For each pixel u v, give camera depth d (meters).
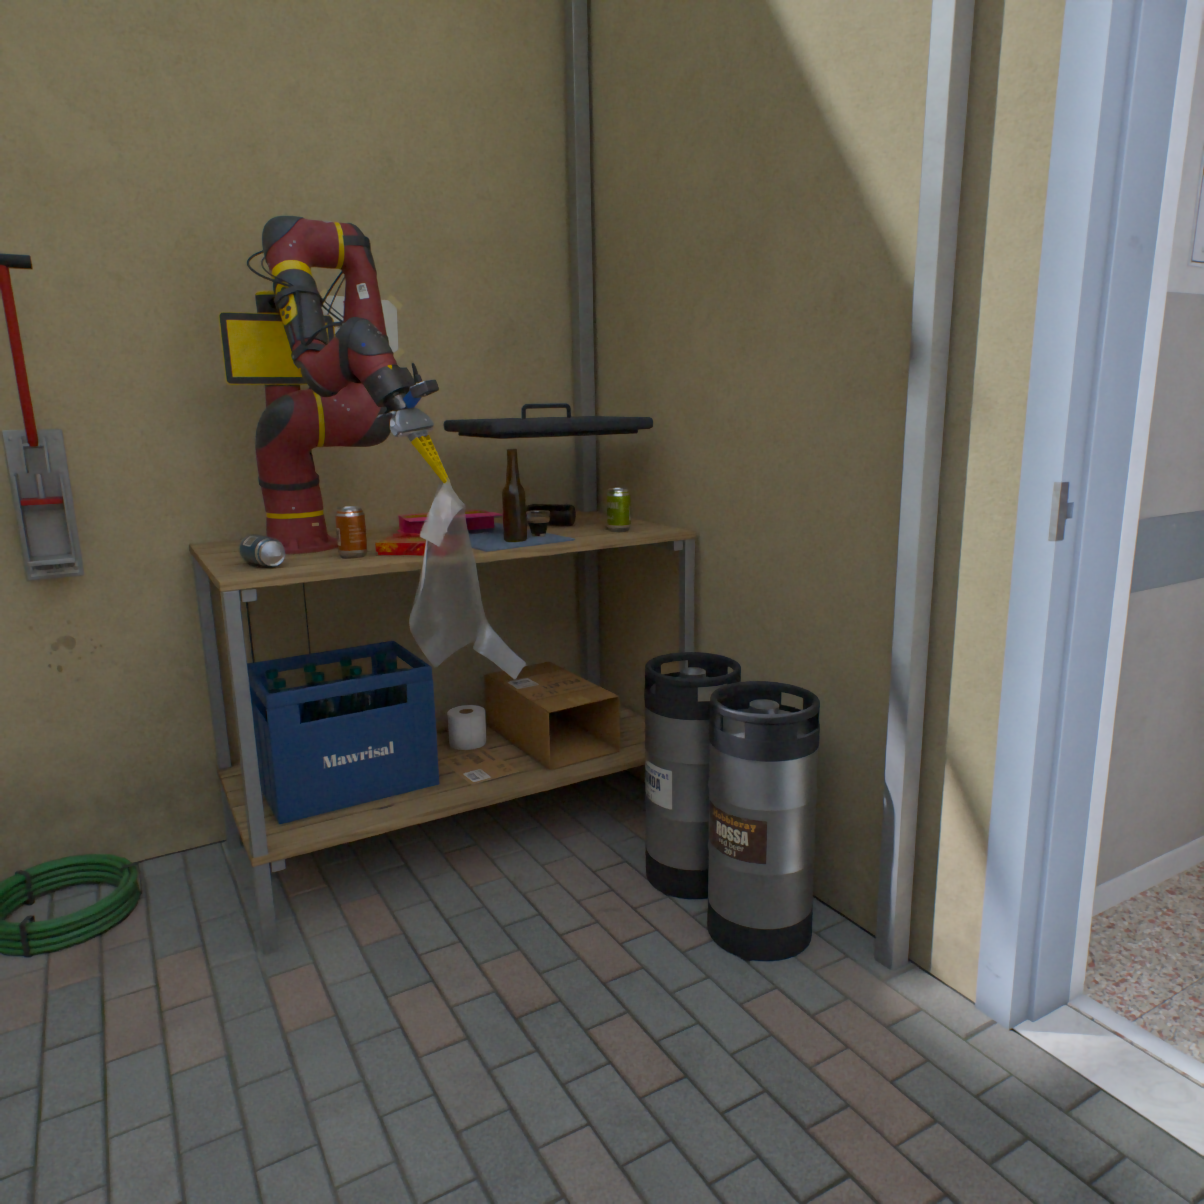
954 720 1.737
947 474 1.678
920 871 1.864
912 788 1.805
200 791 2.445
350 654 2.383
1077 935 1.751
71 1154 1.466
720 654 2.382
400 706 2.176
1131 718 2.009
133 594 2.270
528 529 2.416
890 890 1.857
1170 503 1.924
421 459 2.589
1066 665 1.567
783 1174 1.400
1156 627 1.991
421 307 2.507
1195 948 1.951
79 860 2.252
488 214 2.556
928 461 1.648
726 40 2.059
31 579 2.145
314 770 2.094
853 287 1.820
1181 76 1.411
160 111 2.112
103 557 2.221
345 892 2.225
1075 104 1.377
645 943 1.993
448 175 2.479
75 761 2.274
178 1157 1.460
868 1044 1.676
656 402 2.495
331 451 2.454
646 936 2.019
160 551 2.283
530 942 2.006
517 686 2.517
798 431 2.013
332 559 2.020
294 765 2.066
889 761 1.812
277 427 2.017
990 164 1.524
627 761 2.399
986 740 1.679
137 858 2.394
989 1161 1.424
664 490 2.516
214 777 2.457
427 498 2.620
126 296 2.144
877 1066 1.621
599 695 2.429
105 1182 1.416
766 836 1.854
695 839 2.126
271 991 1.863
